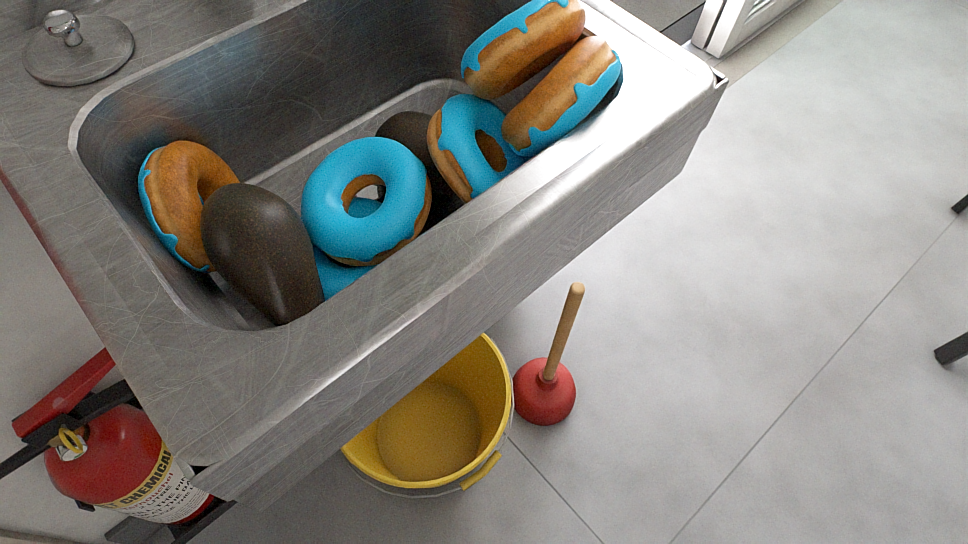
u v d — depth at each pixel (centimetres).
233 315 42.9
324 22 45.3
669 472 110.6
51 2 40.1
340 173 41.5
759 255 136.0
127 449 64.8
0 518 74.7
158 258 33.8
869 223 141.3
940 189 147.0
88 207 32.9
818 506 108.1
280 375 28.1
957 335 126.4
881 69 169.3
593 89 35.5
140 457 66.2
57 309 59.0
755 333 125.8
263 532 104.1
